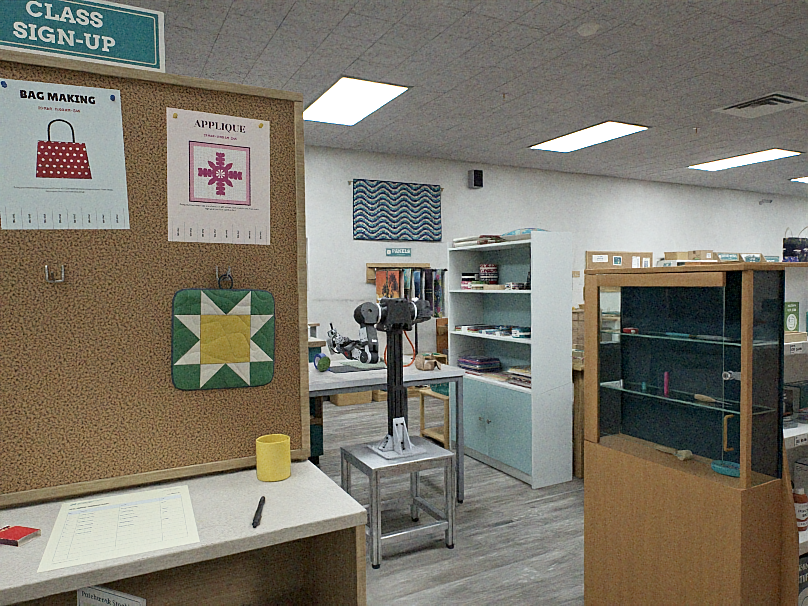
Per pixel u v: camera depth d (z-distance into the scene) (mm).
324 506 1023
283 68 3986
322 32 3422
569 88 4480
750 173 8230
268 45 3597
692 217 9215
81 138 1062
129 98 1098
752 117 5345
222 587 1224
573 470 3951
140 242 1115
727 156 7058
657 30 3454
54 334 1052
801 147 6629
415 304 2875
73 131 1056
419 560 2702
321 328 6336
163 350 1140
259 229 1220
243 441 1219
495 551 2782
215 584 1217
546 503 3372
